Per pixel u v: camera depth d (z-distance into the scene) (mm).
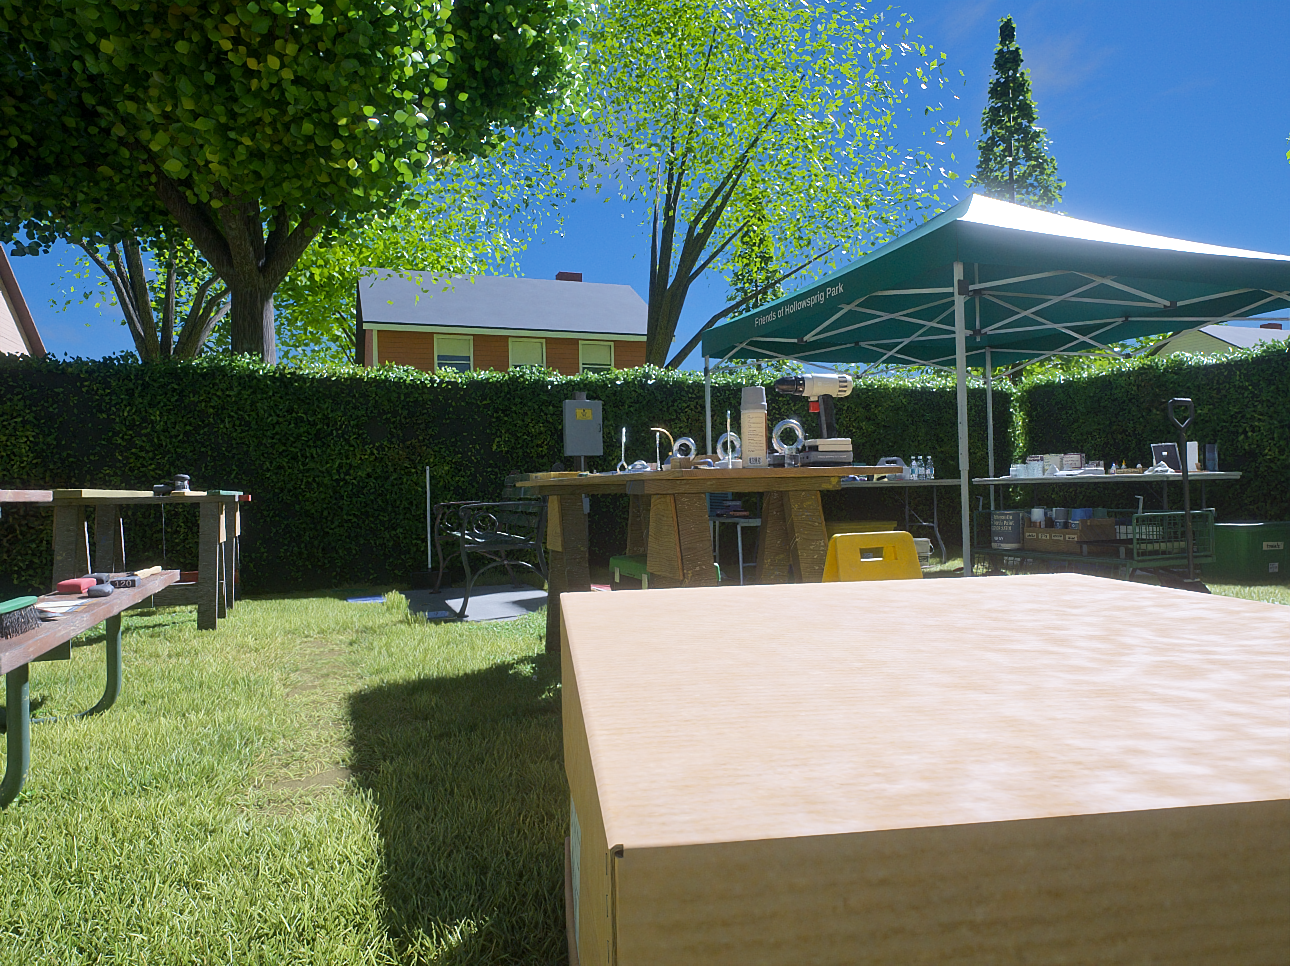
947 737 592
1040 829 444
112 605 2201
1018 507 8632
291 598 5506
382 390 6508
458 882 1436
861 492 8040
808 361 7520
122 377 5871
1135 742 572
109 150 7088
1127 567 3549
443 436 6664
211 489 6049
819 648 933
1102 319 6936
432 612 4762
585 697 723
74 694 2872
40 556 5697
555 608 3453
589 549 7069
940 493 8369
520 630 4062
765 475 1974
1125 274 4628
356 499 6380
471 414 6746
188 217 6798
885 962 432
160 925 1356
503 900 1392
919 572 1937
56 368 5804
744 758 551
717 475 1929
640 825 444
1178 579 3587
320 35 4916
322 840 1634
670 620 1134
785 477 2296
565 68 7210
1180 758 534
